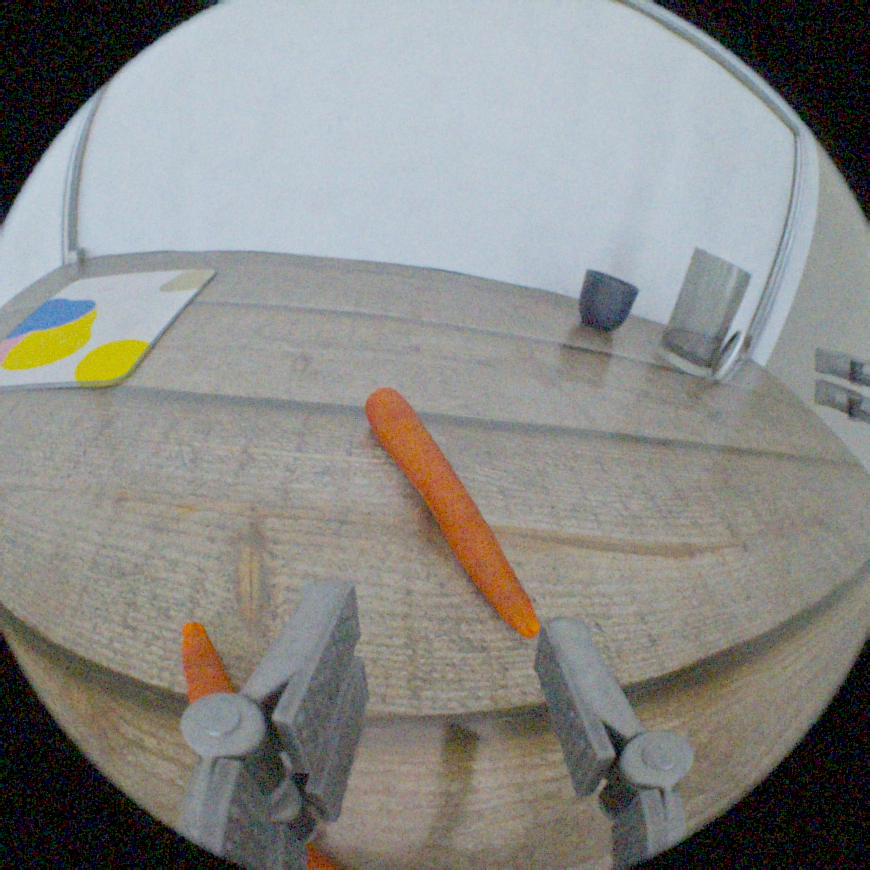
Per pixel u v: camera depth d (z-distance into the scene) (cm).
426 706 12.3
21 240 46.6
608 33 39.3
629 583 18.6
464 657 14.3
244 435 22.5
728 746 10.3
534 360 40.4
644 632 16.1
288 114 47.3
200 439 21.3
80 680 8.3
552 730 11.9
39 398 20.0
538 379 36.7
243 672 11.7
